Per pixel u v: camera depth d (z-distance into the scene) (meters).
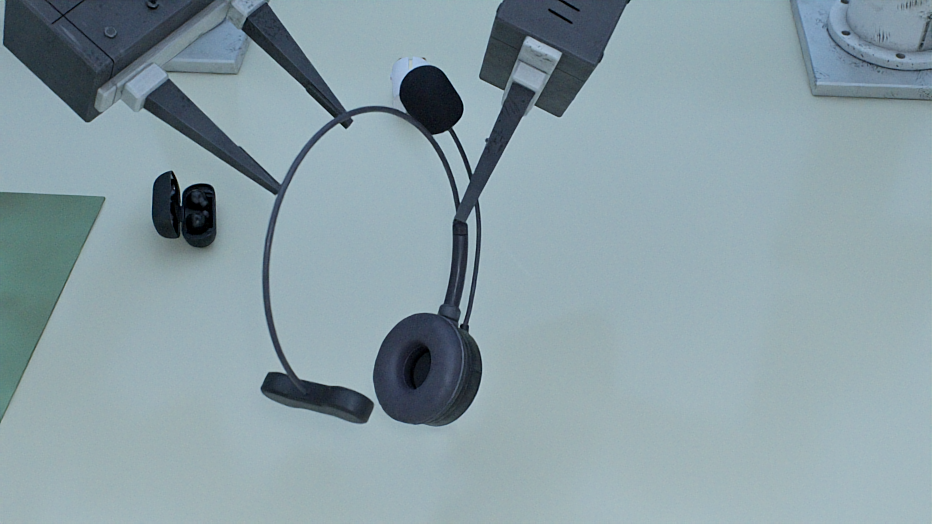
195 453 0.699
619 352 0.755
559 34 0.558
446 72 0.992
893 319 0.774
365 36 1.035
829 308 0.782
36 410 0.725
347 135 0.929
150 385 0.739
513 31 0.563
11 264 0.819
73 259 0.822
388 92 0.972
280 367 0.749
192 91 0.976
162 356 0.757
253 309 0.788
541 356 0.753
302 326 0.775
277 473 0.688
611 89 0.971
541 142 0.919
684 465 0.688
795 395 0.727
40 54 0.542
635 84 0.976
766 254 0.821
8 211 0.861
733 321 0.774
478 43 1.025
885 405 0.720
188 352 0.759
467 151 0.912
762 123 0.934
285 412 0.722
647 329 0.770
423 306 0.788
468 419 0.716
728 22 1.045
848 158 0.900
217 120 0.946
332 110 0.596
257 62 1.007
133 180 0.890
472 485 0.680
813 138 0.919
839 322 0.772
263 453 0.699
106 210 0.865
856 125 0.930
